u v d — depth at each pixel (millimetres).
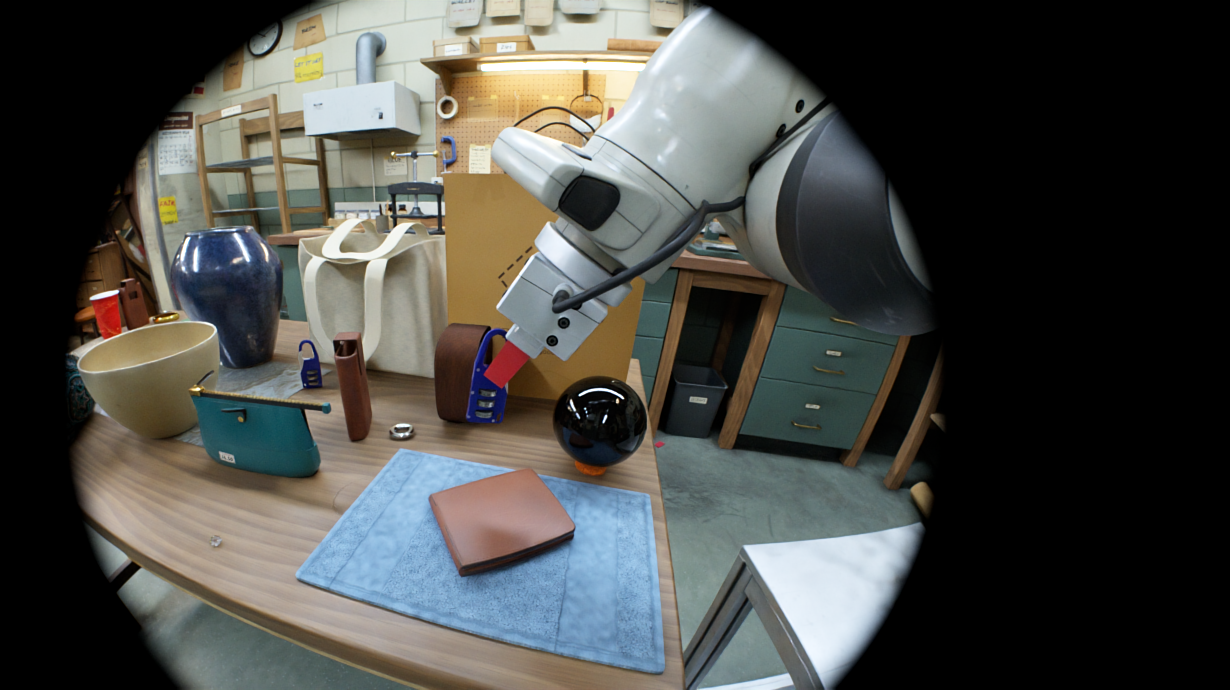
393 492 385
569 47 1695
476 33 1750
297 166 2288
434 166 2111
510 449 468
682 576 1170
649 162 184
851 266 122
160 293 2269
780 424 1700
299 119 2104
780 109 164
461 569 290
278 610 266
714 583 1143
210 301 553
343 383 436
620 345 535
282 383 606
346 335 445
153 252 2136
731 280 1508
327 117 1835
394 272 593
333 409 540
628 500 388
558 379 575
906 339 1388
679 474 1643
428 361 634
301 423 376
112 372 355
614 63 1569
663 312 1620
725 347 2072
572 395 389
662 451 1797
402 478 405
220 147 2327
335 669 879
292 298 2046
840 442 1658
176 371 403
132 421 400
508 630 262
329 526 346
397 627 264
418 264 565
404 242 691
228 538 323
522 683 233
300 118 2100
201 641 886
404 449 453
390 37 1836
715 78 159
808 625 402
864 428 1603
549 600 285
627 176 189
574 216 182
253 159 1926
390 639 255
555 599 286
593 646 252
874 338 1428
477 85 1851
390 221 2130
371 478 411
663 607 284
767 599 460
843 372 1498
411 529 344
